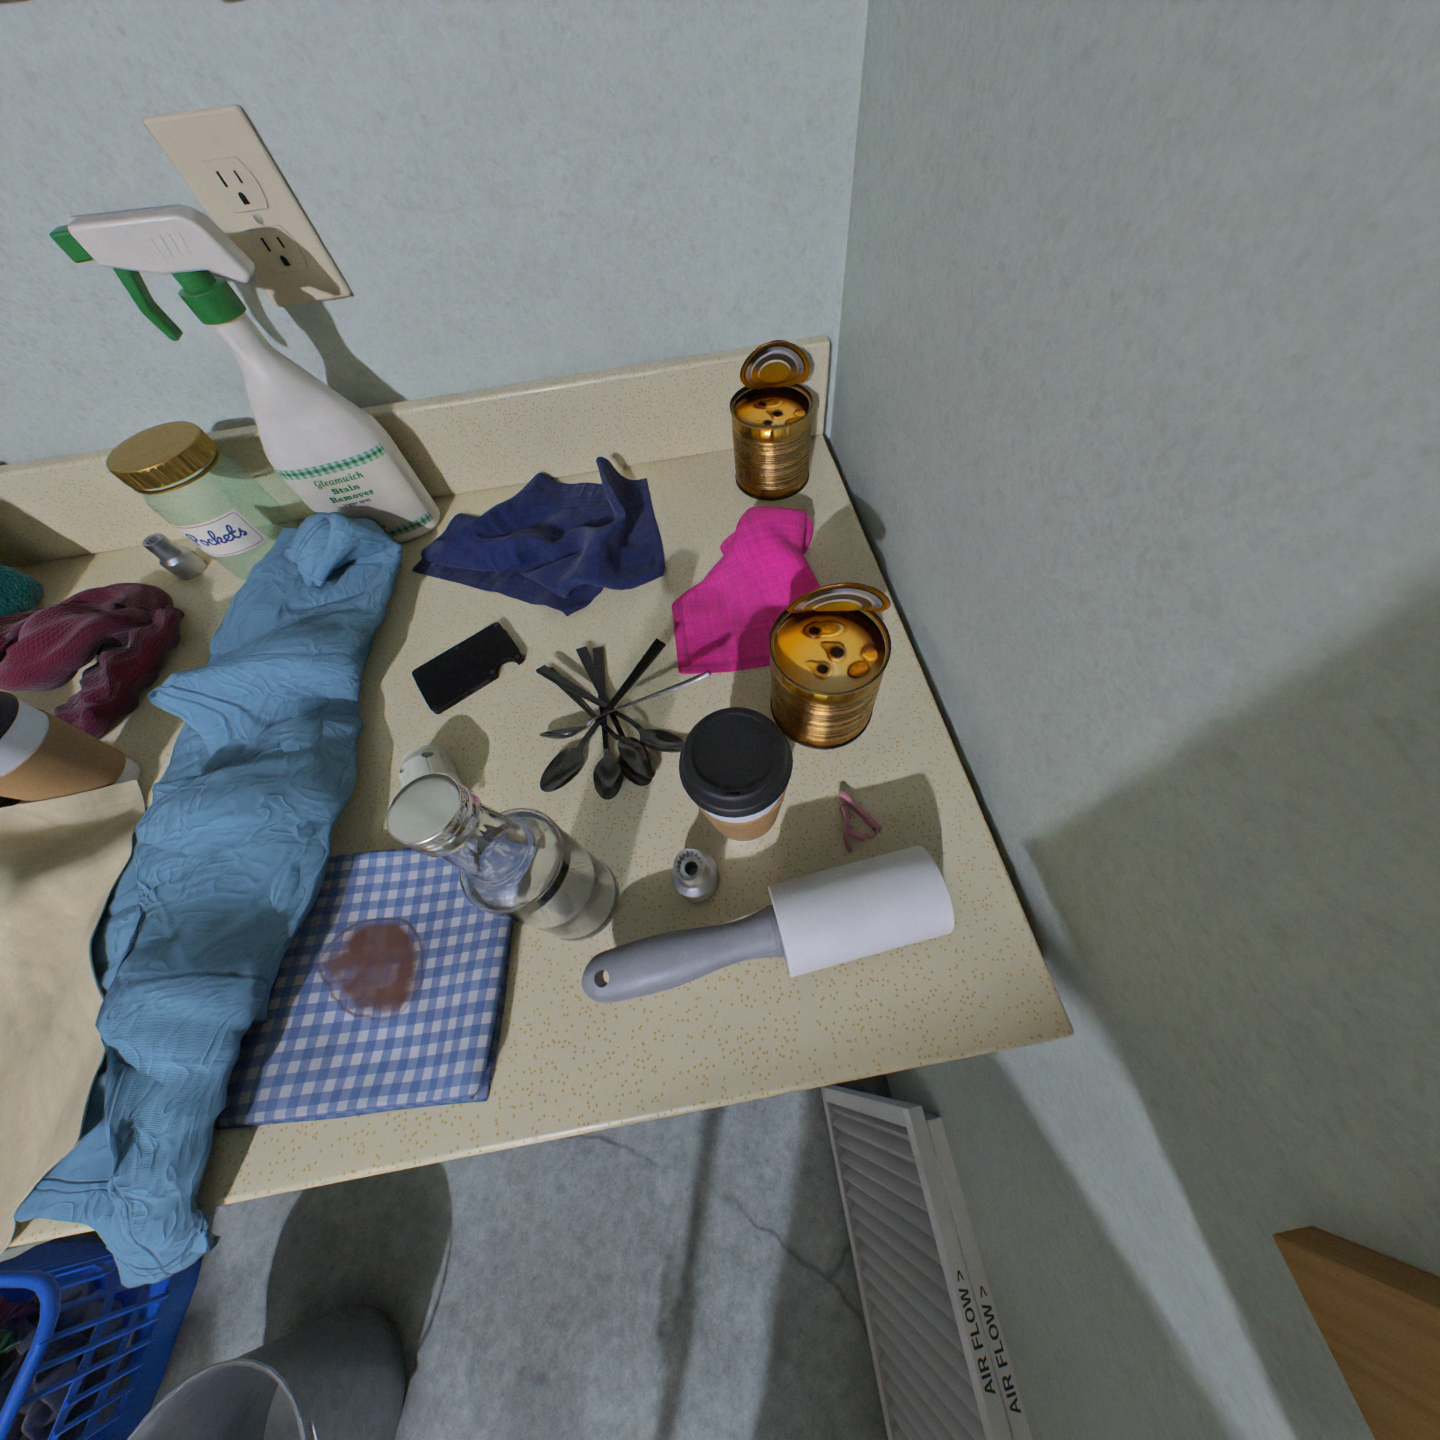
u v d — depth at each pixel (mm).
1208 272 175
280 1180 284
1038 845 337
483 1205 948
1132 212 198
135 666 460
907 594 487
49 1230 280
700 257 480
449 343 505
